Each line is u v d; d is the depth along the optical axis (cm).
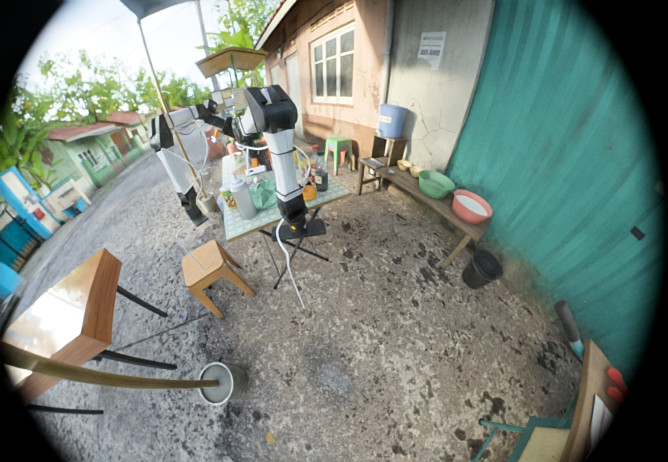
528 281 84.6
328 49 180.9
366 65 142.1
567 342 49.5
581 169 35.8
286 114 31.4
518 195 81.1
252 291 108.5
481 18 40.4
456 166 121.5
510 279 96.4
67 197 211.5
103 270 44.8
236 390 59.6
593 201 33.1
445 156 122.1
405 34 88.8
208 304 85.6
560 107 34.6
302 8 156.9
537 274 73.8
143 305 76.2
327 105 240.4
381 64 127.0
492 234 109.6
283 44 258.3
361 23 111.9
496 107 71.0
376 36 110.5
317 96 265.6
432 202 114.5
